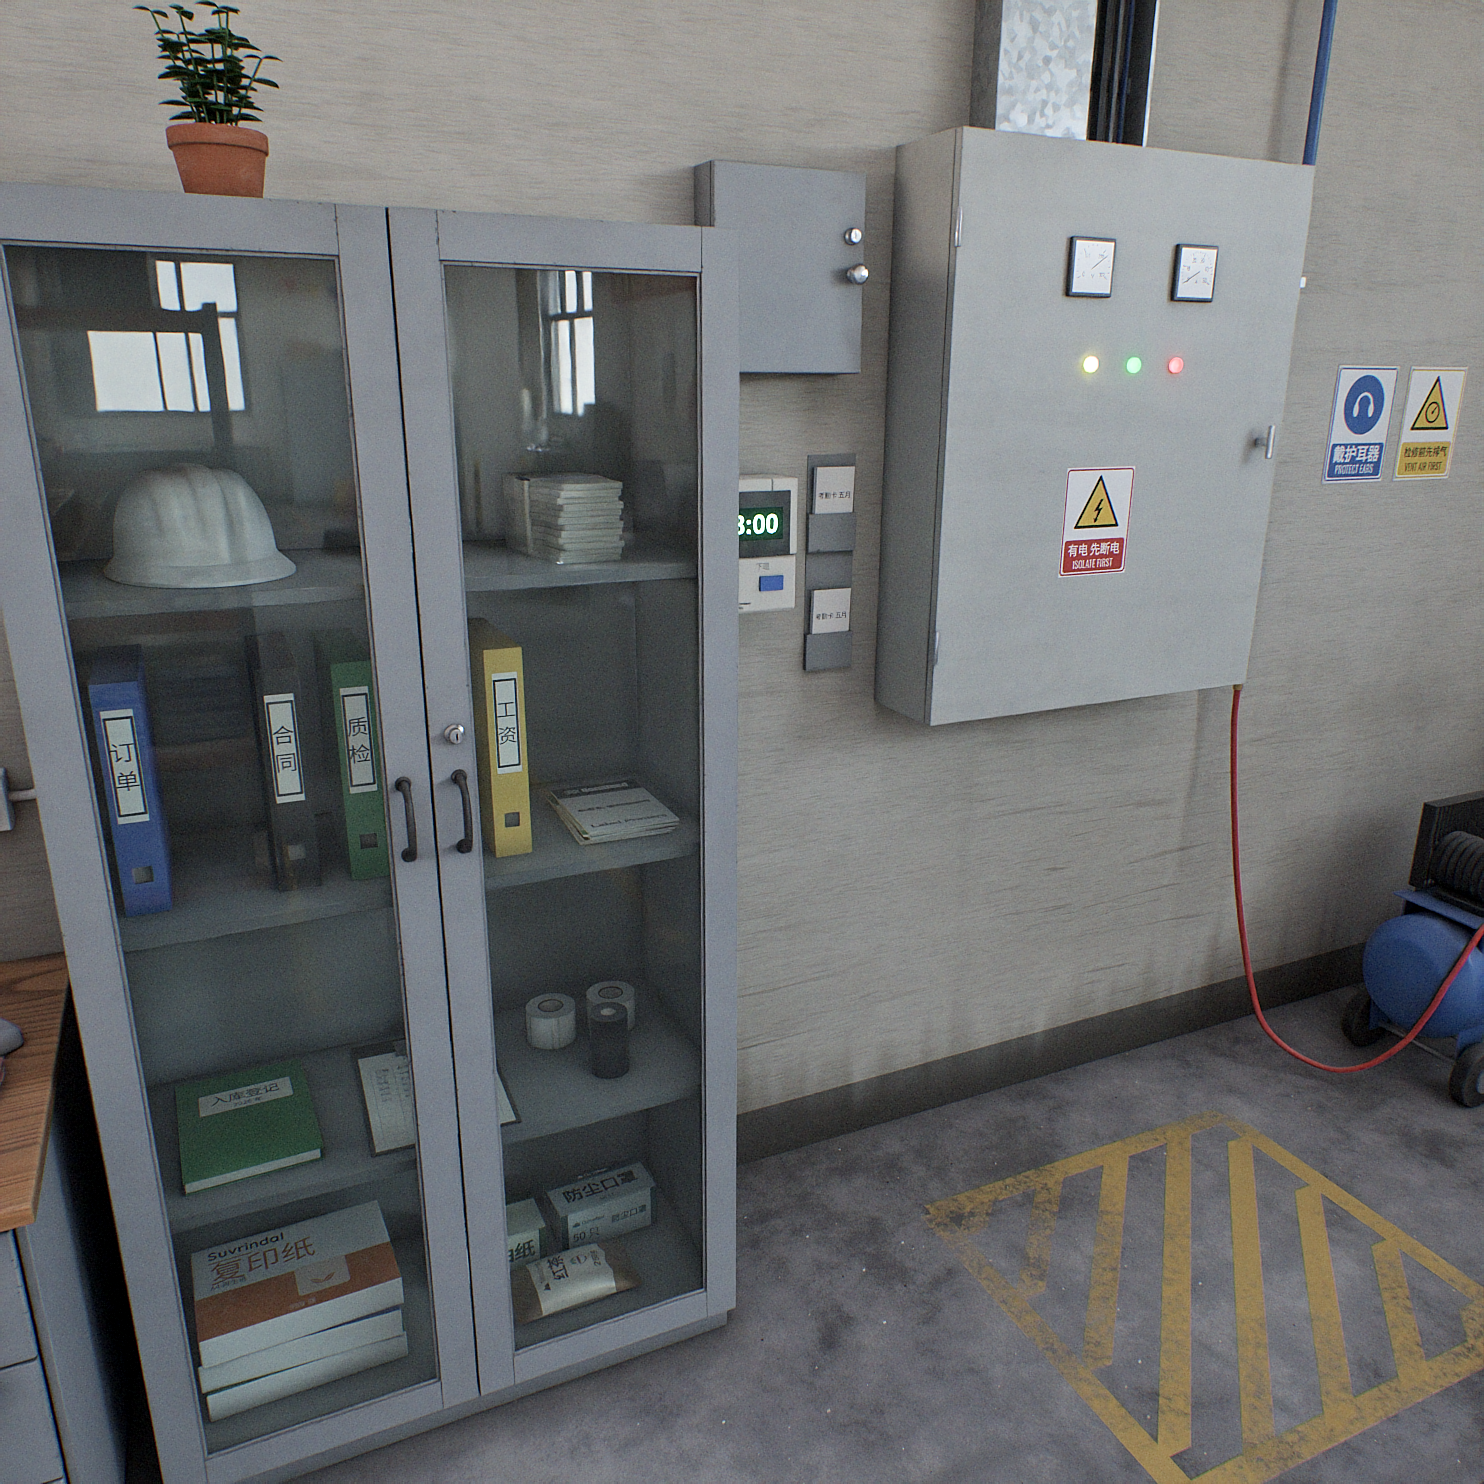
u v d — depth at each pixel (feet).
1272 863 9.828
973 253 6.345
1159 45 7.234
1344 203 8.209
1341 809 10.024
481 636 5.682
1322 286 8.331
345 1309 6.081
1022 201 6.386
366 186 5.599
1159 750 8.899
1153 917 9.381
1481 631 10.178
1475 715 10.469
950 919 8.462
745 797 7.439
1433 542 9.590
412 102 5.586
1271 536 8.788
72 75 5.011
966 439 6.647
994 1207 7.845
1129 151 6.588
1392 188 8.360
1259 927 9.985
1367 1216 7.783
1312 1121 8.784
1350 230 8.300
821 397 6.909
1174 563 7.573
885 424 7.125
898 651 7.304
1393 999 9.079
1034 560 7.085
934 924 8.409
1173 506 7.438
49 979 5.658
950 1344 6.728
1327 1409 6.316
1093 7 6.684
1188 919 9.568
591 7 5.806
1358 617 9.449
